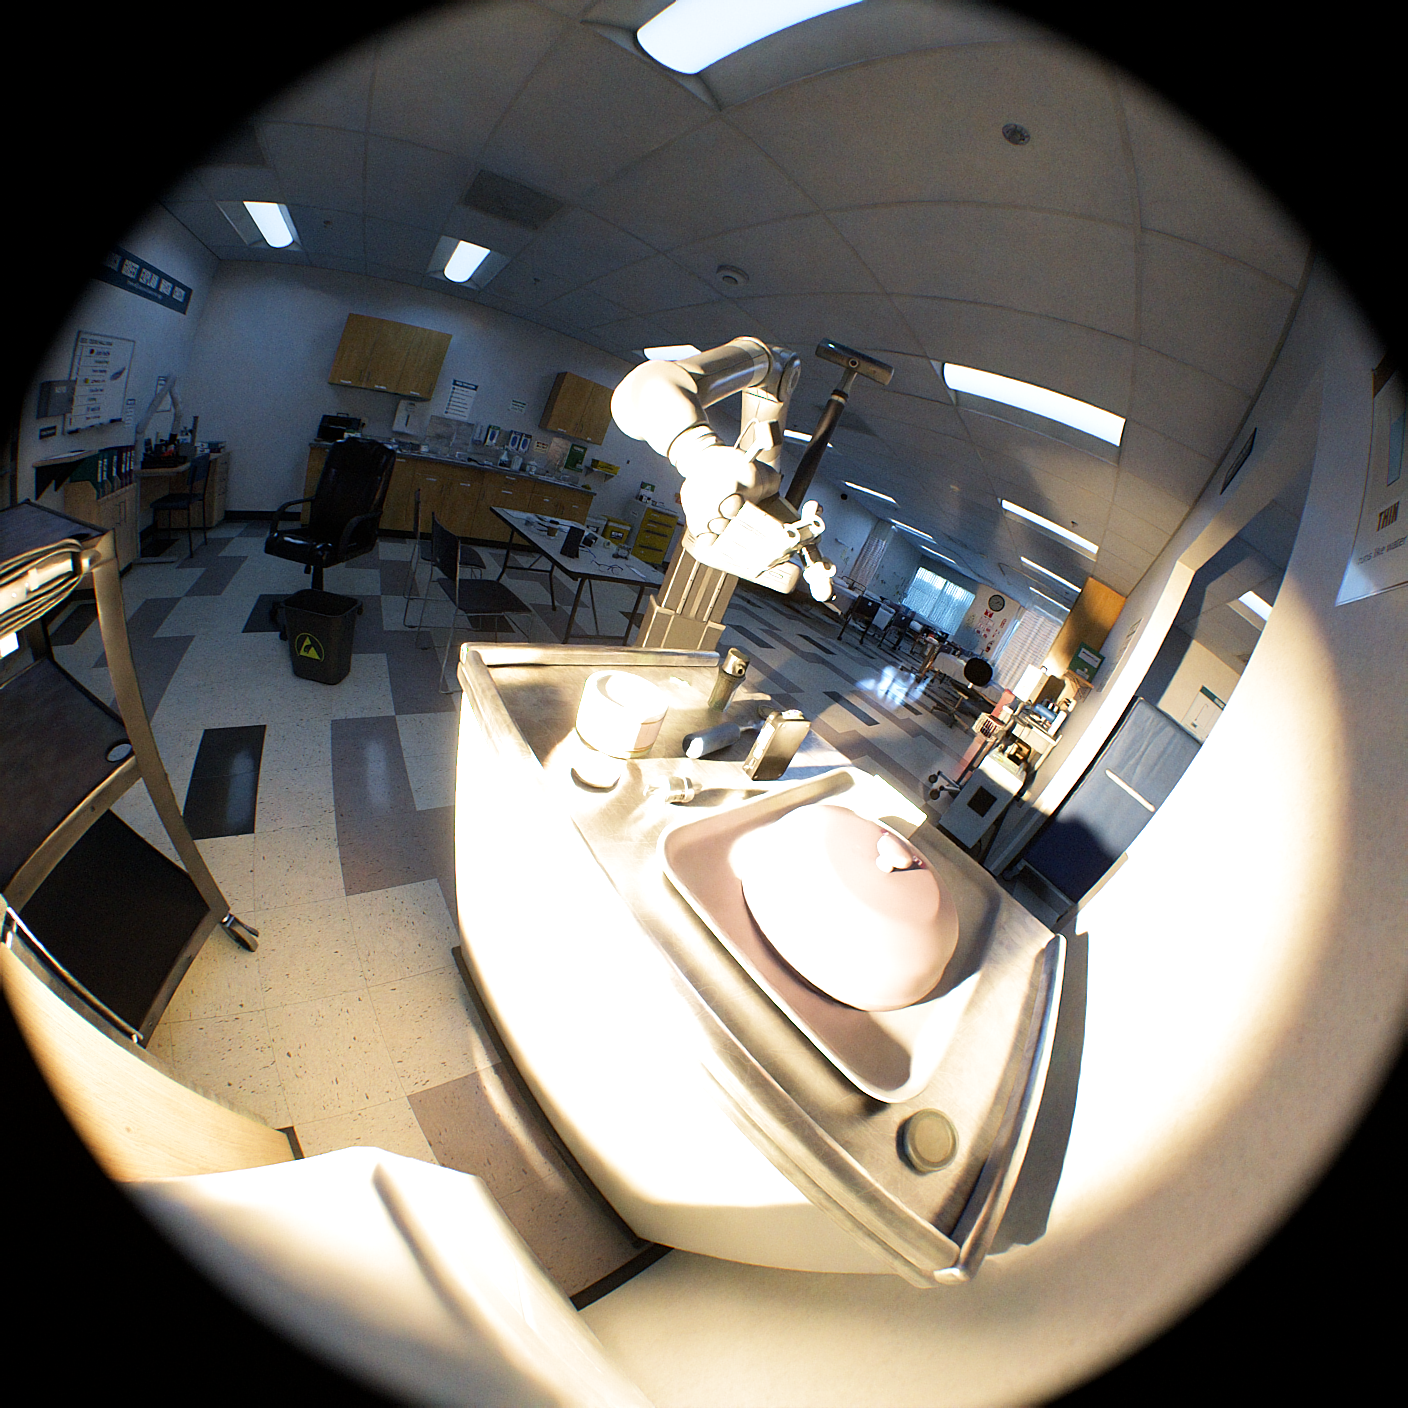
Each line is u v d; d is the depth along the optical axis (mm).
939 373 2003
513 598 2134
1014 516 3971
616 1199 455
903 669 7540
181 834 428
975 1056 278
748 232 1286
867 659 6830
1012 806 3153
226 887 682
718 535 442
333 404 2603
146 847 458
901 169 611
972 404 2193
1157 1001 234
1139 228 323
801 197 933
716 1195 249
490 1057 776
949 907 368
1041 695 4479
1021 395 1723
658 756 523
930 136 423
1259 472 509
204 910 494
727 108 513
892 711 4764
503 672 541
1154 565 2309
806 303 1839
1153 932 326
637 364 4391
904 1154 190
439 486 3529
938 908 352
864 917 317
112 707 672
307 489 2598
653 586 2262
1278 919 137
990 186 517
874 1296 146
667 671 754
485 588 2107
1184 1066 141
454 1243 79
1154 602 1654
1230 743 367
